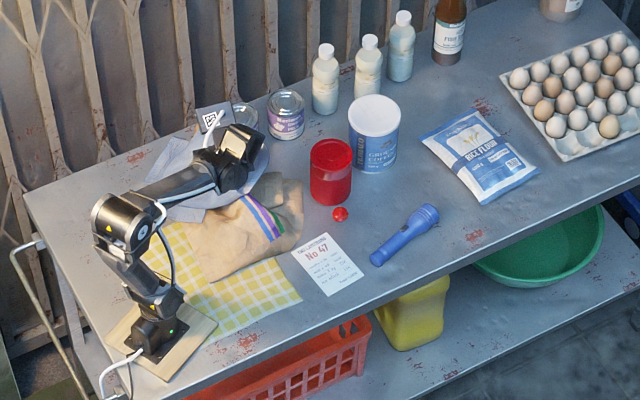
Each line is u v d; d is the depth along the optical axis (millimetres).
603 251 3441
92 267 2754
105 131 3071
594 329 3570
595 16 3166
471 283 3384
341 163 2761
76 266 2755
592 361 3510
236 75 3155
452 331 3302
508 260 3421
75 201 2851
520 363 3508
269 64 3188
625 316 3590
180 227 2810
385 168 2894
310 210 2838
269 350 2647
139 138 3184
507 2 3192
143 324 2568
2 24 2732
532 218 2827
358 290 2722
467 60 3085
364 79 2940
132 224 2265
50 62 2871
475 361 3254
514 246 3446
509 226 2815
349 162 2758
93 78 2932
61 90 2946
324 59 2869
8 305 3389
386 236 2800
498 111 2997
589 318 3586
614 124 2904
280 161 2914
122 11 2869
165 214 2309
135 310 2680
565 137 2924
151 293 2477
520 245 3448
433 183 2880
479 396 3448
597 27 3146
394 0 3244
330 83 2911
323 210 2838
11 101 2896
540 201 2853
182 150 2927
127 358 2603
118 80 3011
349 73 3061
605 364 3509
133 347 2625
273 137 2951
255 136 2559
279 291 2719
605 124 2910
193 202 2769
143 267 2399
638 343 3542
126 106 3084
